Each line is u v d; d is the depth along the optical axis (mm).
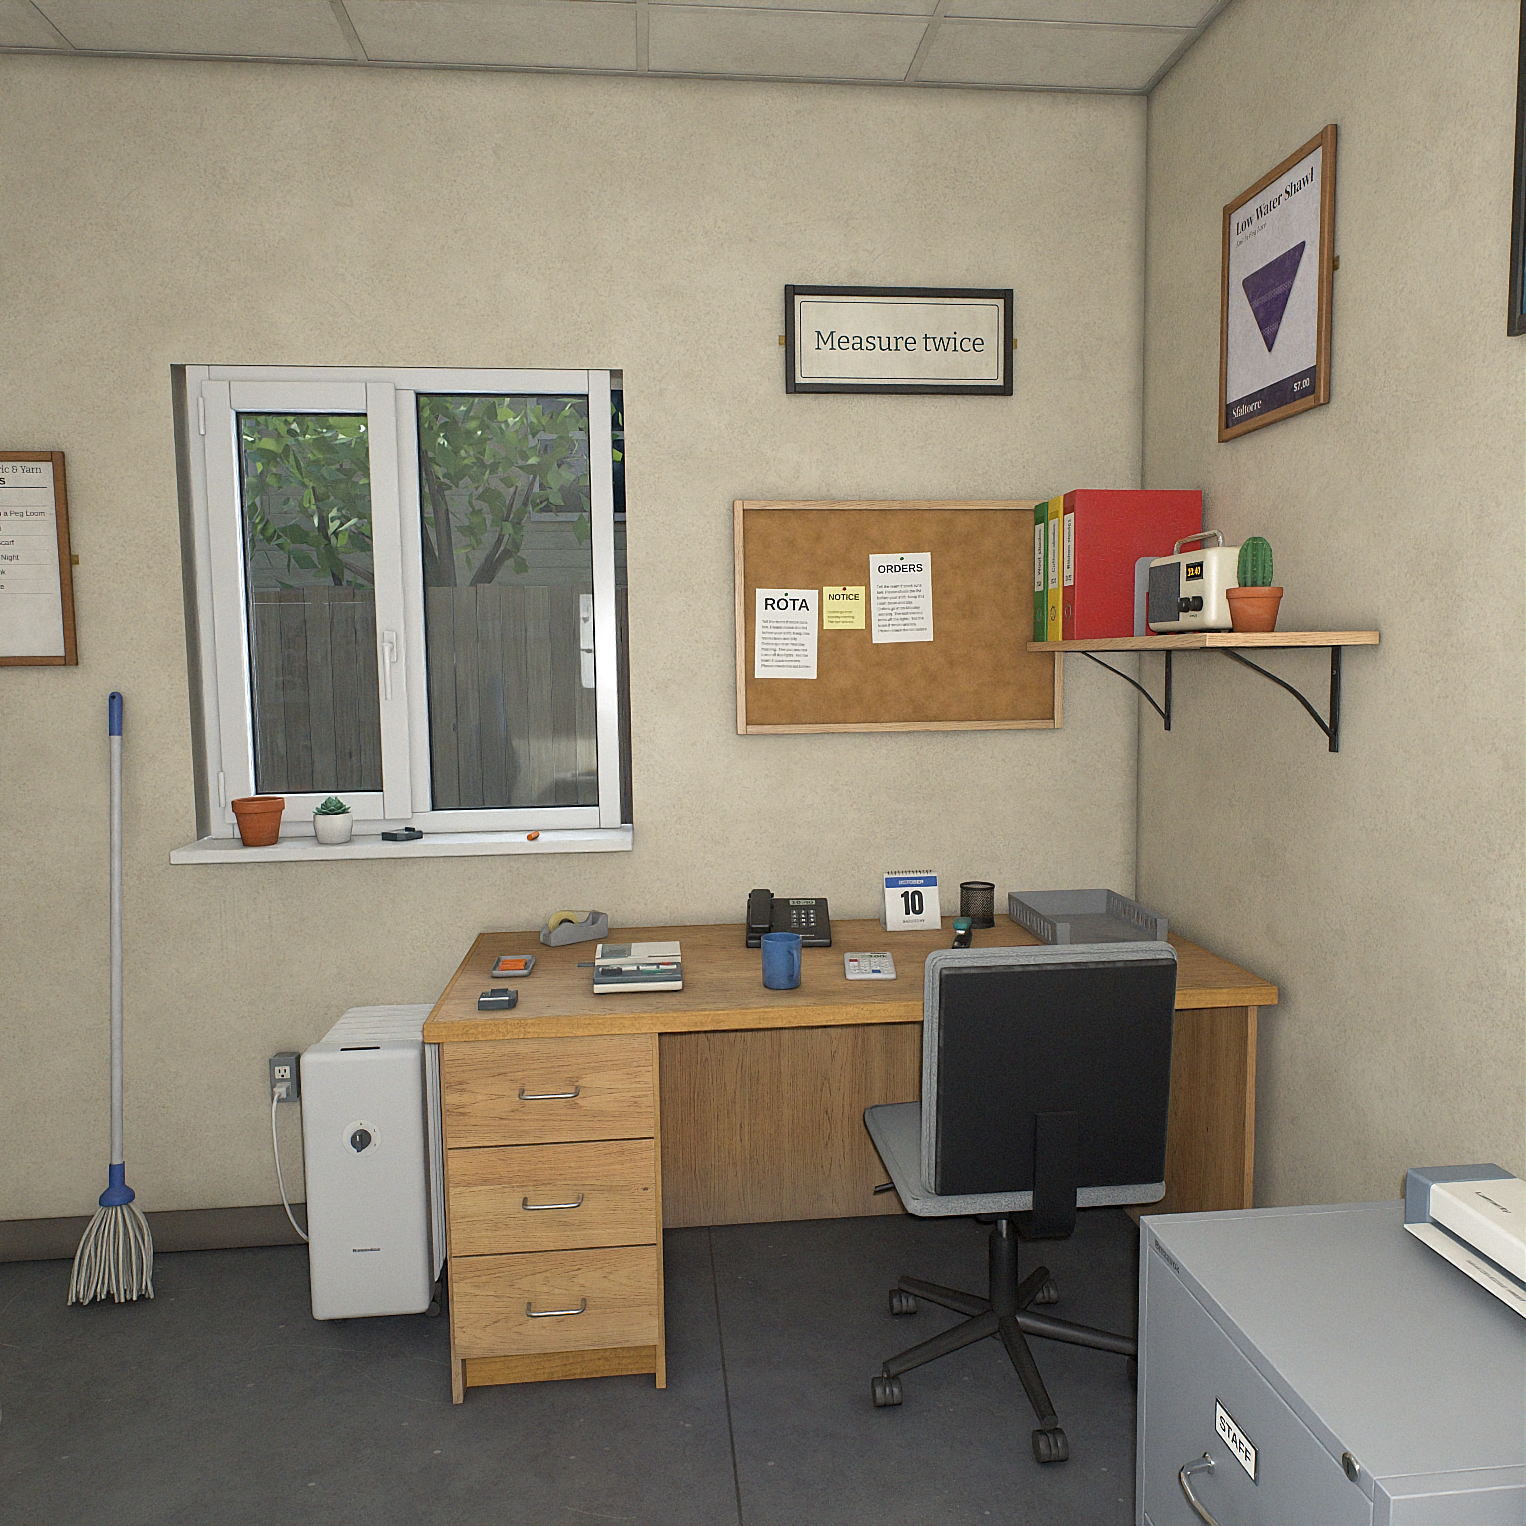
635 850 2770
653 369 2680
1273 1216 1373
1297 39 2116
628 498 2699
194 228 2554
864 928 2737
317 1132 2272
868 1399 2155
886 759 2814
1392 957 1902
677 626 2735
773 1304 2478
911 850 2840
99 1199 2543
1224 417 2382
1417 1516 916
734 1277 2588
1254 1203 2360
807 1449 2021
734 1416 2112
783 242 2685
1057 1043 1903
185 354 2574
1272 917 2268
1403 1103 1882
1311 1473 1024
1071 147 2734
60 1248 2705
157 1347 2351
